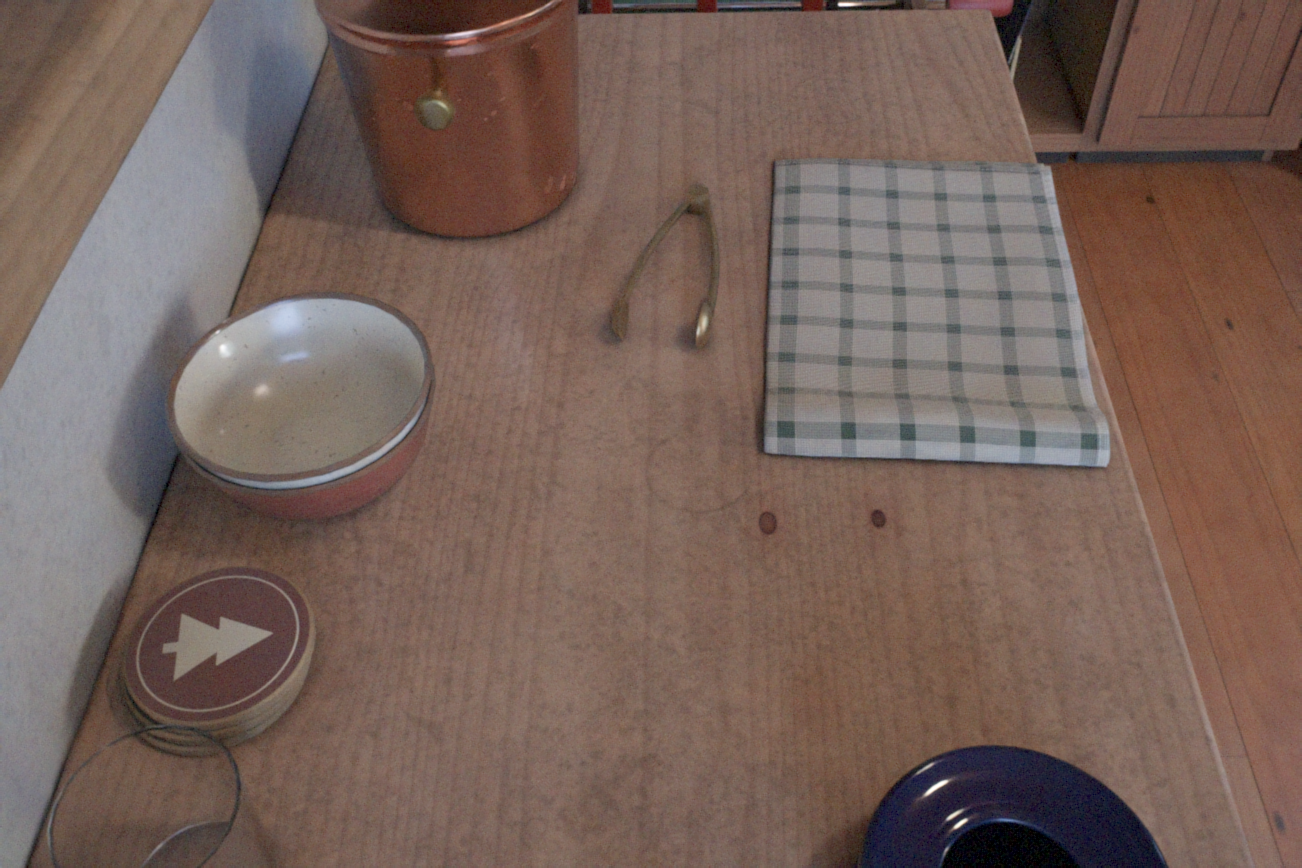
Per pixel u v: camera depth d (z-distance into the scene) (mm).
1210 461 1961
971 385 802
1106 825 552
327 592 714
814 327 842
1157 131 2320
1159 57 2213
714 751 641
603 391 815
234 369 765
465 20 787
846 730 647
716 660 677
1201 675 1707
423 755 644
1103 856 544
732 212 937
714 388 815
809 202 932
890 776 629
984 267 879
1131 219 2366
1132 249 2307
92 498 682
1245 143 2358
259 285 895
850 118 1015
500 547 732
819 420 770
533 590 711
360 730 654
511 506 753
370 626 698
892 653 677
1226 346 2131
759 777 631
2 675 593
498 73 817
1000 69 1057
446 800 627
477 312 870
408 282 893
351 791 631
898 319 846
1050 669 668
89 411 679
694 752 641
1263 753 1627
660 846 608
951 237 902
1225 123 2304
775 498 752
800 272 881
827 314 850
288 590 686
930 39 1092
